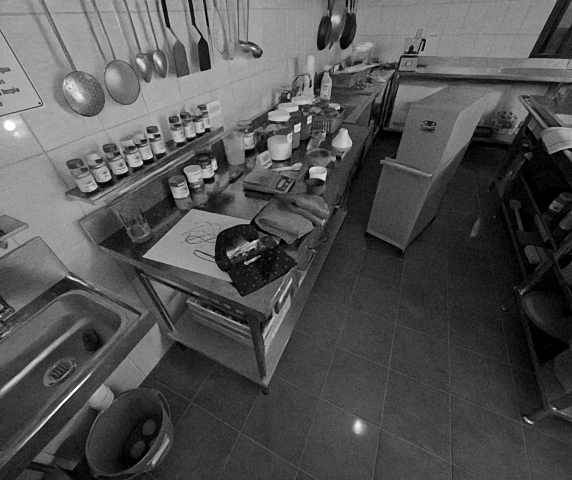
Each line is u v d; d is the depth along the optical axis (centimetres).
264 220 90.6
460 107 139.7
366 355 148.1
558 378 117.1
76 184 85.3
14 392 73.0
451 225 233.1
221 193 116.9
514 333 155.1
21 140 70.1
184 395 135.6
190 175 116.5
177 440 121.3
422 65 350.8
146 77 92.4
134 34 84.9
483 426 121.5
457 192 273.7
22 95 67.6
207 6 114.1
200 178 119.7
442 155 149.7
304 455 115.6
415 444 117.4
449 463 112.0
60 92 75.0
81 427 112.7
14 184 71.2
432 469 110.8
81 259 93.4
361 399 131.5
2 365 71.8
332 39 279.2
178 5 101.4
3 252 73.0
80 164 75.6
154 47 97.1
